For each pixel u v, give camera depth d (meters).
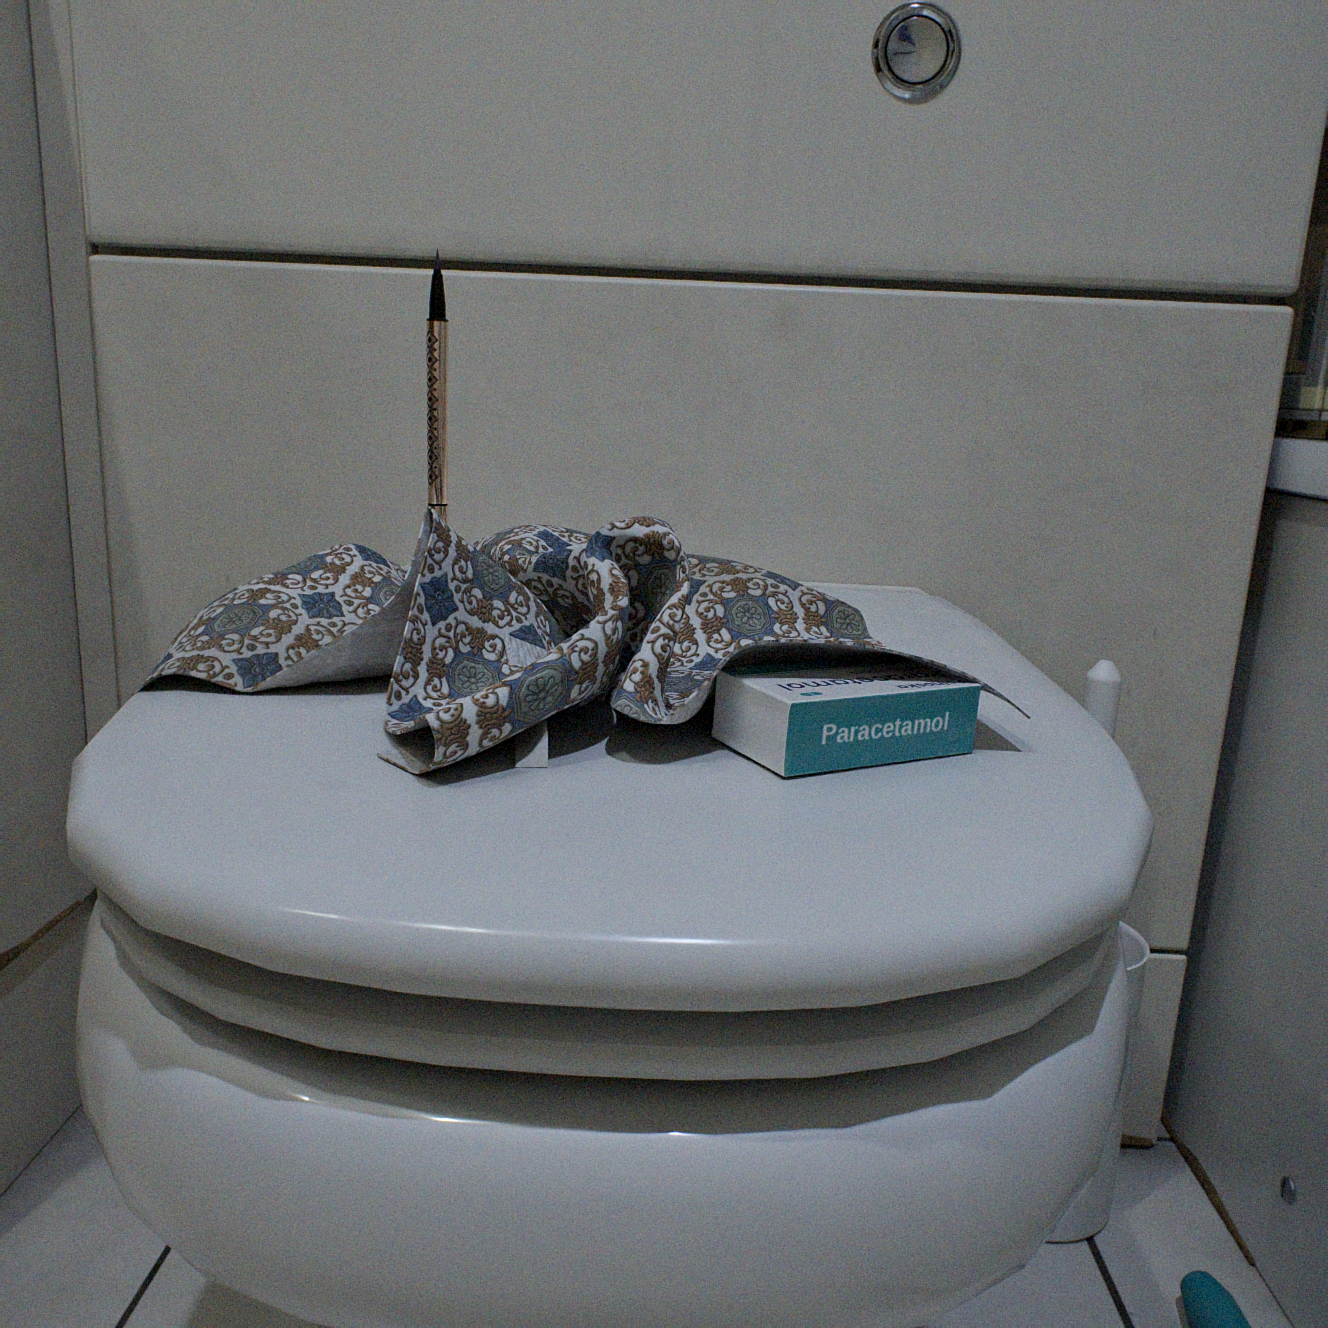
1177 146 0.703
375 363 0.751
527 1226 0.243
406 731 0.317
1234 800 0.814
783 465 0.757
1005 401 0.742
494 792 0.300
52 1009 0.816
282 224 0.732
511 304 0.739
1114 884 0.280
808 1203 0.246
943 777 0.329
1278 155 0.702
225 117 0.718
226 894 0.248
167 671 0.382
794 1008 0.239
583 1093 0.256
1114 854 0.287
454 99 0.711
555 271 0.751
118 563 0.788
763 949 0.235
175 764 0.312
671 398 0.749
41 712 0.774
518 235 0.729
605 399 0.751
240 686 0.380
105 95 0.718
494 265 0.752
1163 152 0.704
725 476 0.760
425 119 0.714
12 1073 0.770
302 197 0.728
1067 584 0.769
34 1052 0.796
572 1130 0.247
